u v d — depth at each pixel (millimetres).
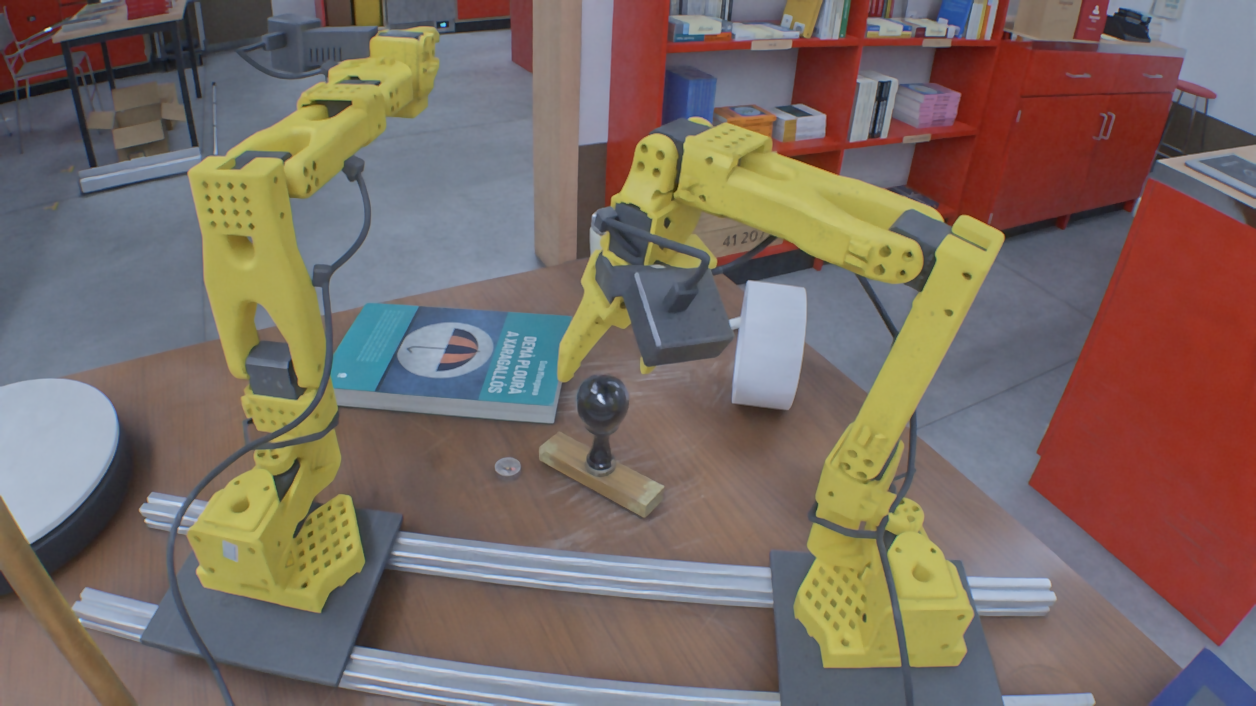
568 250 2557
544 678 414
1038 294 2725
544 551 493
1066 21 2550
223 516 397
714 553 525
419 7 5730
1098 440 1631
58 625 194
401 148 3656
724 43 2065
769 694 411
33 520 439
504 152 3644
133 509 516
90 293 2408
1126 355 1523
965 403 2133
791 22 2225
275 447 431
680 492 574
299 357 421
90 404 545
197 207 372
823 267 2793
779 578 475
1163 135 3941
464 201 3135
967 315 2559
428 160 3524
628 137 2269
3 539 172
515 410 627
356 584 452
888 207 371
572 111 2289
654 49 2014
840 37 2251
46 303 2339
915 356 351
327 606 436
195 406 622
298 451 456
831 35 2239
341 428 613
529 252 2774
